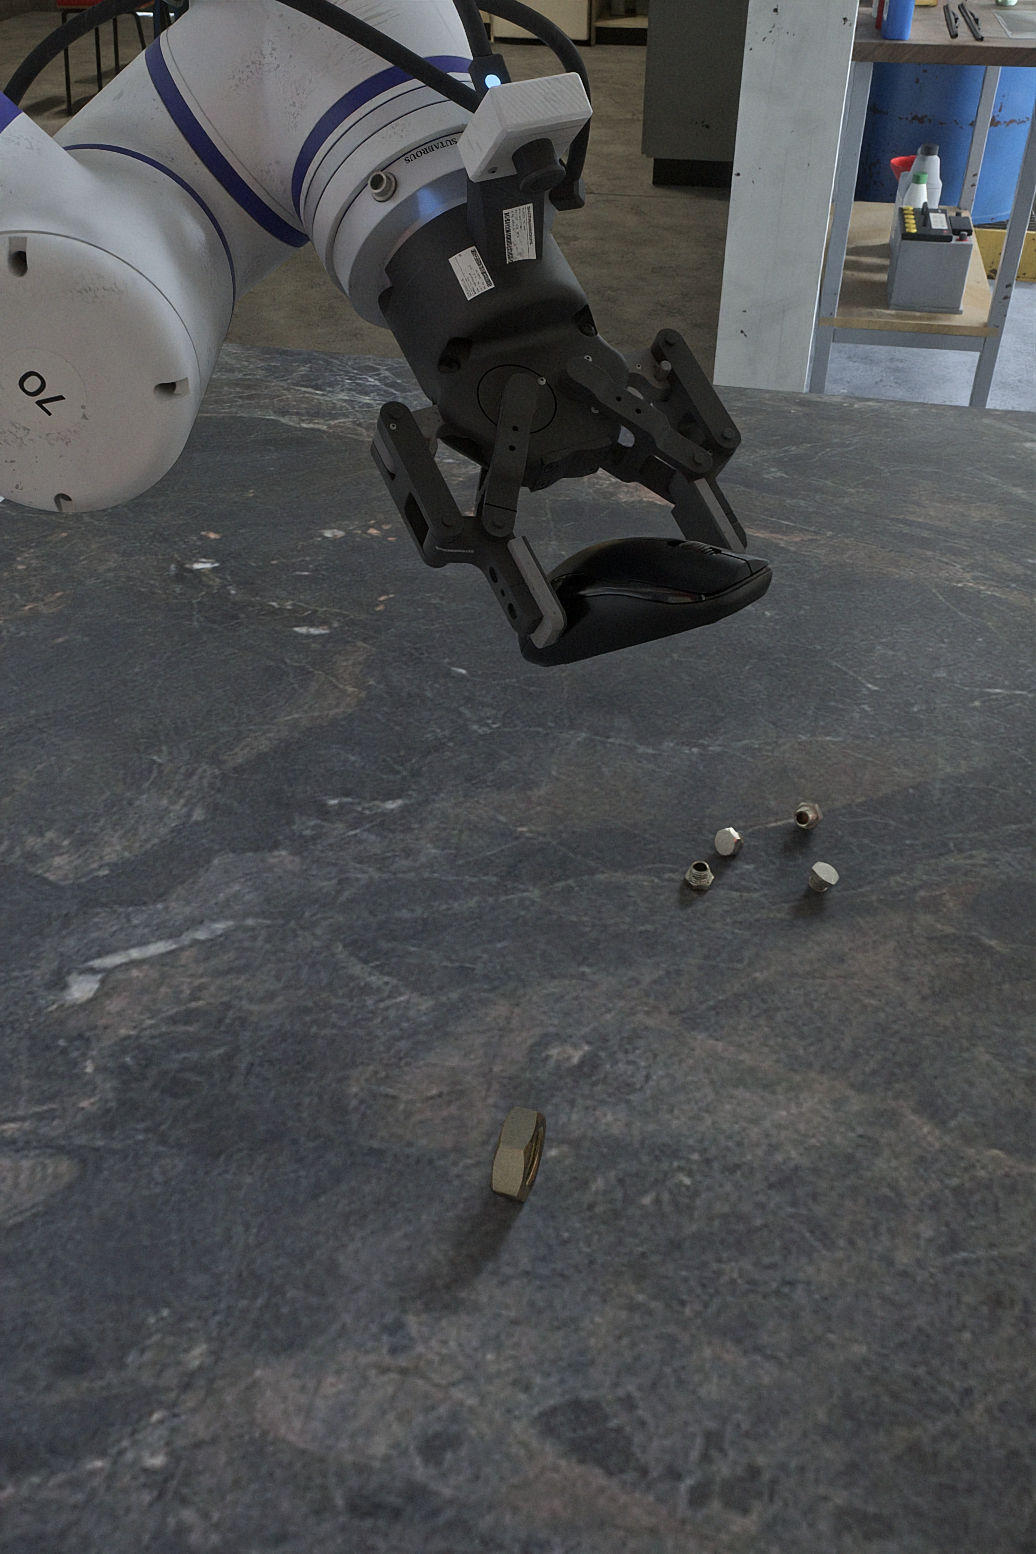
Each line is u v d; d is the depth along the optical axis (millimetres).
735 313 3210
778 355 3252
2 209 444
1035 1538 532
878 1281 621
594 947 793
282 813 893
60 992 765
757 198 3042
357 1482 550
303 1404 575
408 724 973
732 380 3312
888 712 985
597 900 825
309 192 524
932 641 1063
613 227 4791
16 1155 677
